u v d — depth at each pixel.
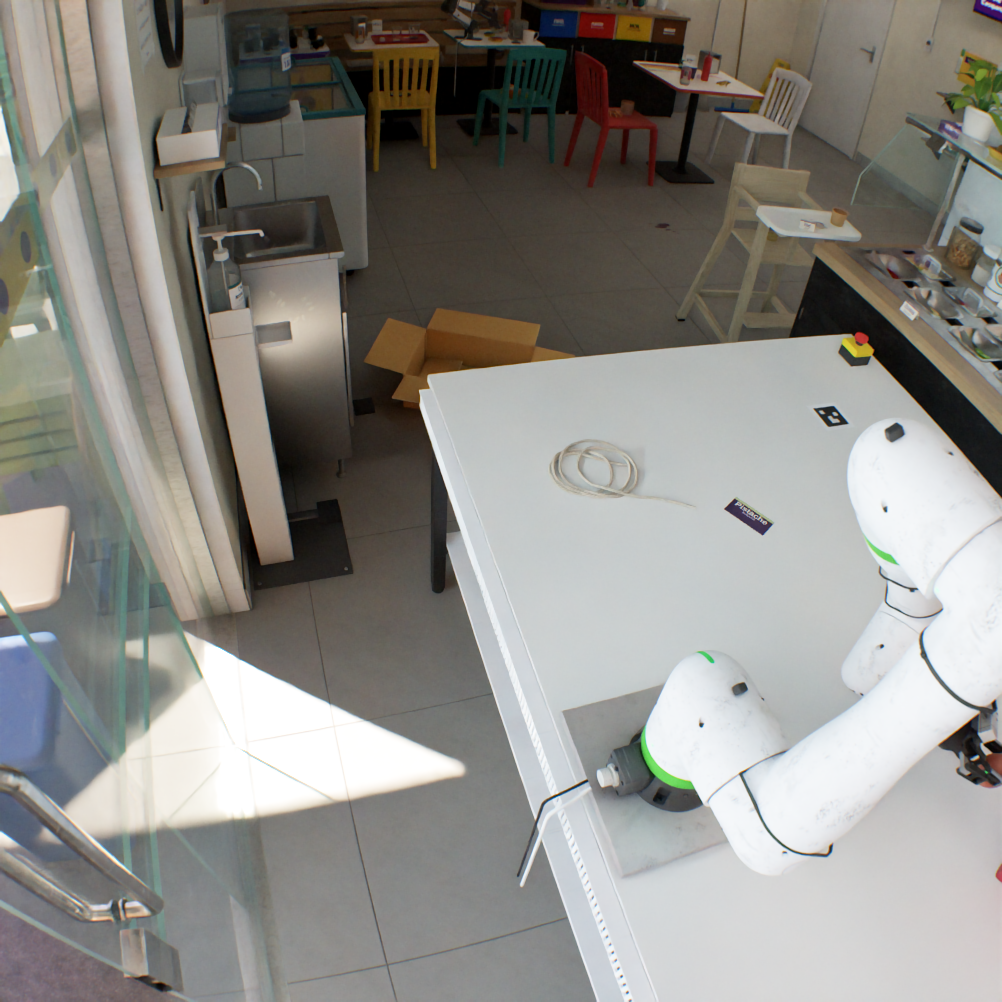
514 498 1.485
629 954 0.887
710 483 1.553
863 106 5.579
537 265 3.806
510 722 1.744
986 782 0.983
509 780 1.869
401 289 3.548
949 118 4.707
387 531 2.454
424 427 2.833
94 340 1.434
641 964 0.877
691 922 0.918
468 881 1.667
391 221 4.093
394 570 2.341
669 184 4.832
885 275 2.147
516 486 1.509
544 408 1.692
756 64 6.308
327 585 2.280
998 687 0.581
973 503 0.603
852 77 5.596
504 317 3.419
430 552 2.403
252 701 1.973
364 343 3.205
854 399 1.820
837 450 1.665
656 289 3.723
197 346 1.840
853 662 1.010
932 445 0.654
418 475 2.648
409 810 1.791
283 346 2.157
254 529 2.186
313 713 1.966
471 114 5.661
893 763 0.666
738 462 1.607
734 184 2.921
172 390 1.586
